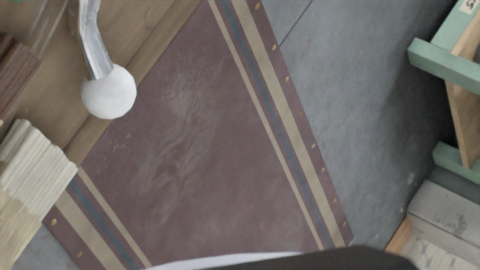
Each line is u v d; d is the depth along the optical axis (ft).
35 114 2.036
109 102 2.032
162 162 8.645
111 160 8.144
